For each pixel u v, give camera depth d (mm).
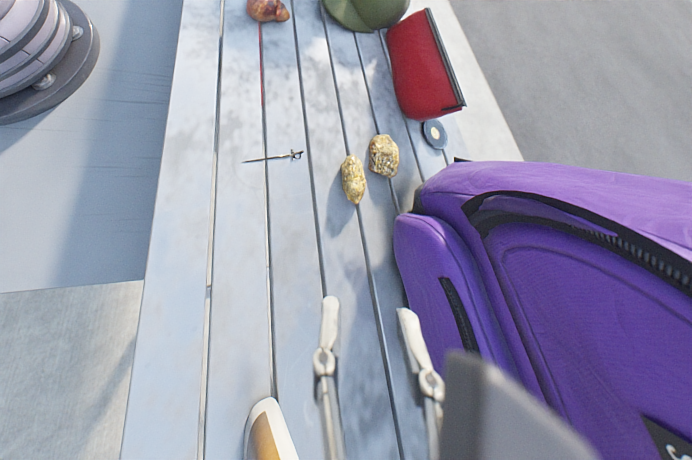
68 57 387
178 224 288
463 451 56
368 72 492
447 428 63
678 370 149
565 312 193
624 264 171
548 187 238
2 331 563
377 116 451
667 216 178
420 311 290
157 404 225
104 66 435
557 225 202
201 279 273
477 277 258
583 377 186
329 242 332
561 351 200
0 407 520
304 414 253
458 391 65
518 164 296
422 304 287
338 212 353
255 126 369
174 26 514
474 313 243
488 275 252
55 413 538
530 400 58
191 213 297
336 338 148
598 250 182
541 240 210
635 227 177
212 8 439
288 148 371
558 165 275
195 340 251
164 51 483
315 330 285
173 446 218
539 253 211
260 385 252
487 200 247
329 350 143
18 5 279
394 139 440
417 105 435
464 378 65
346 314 302
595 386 179
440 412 67
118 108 413
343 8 513
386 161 390
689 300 149
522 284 224
